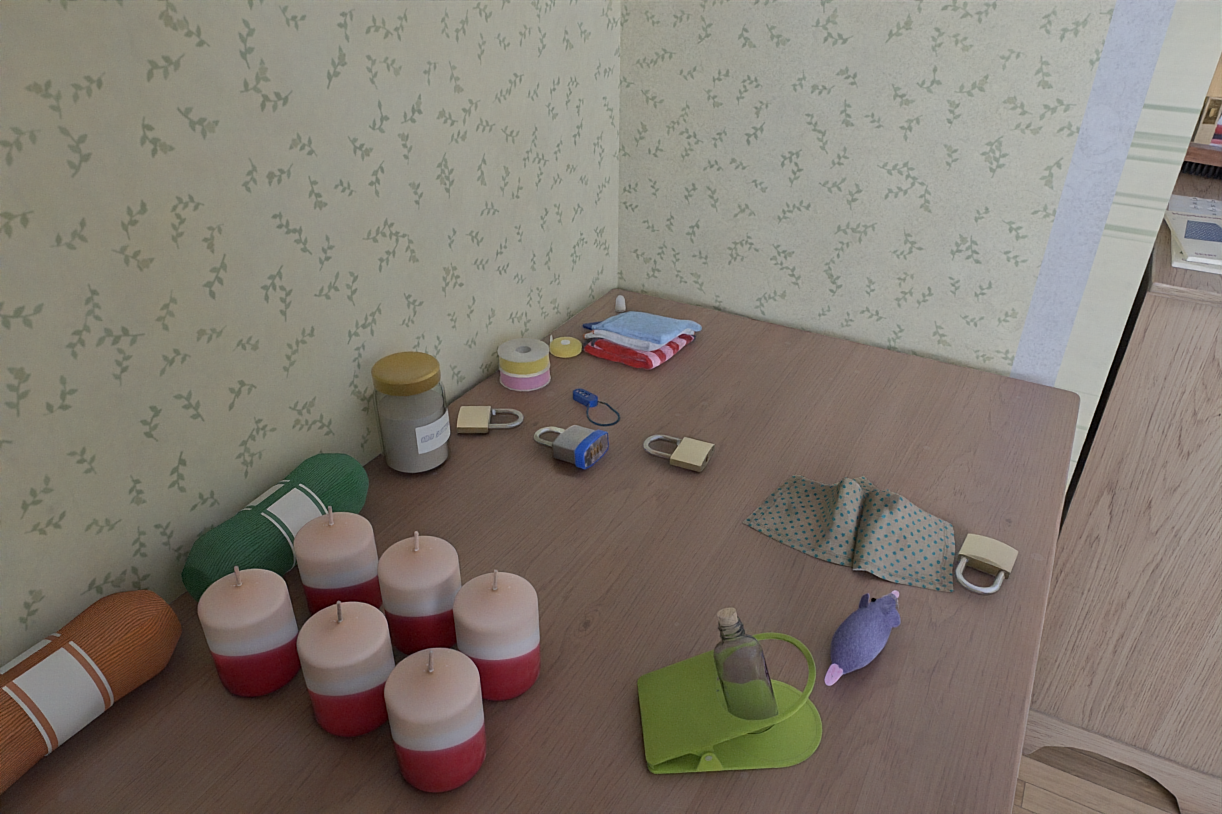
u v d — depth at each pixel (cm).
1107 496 127.8
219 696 72.3
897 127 117.7
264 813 63.2
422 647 75.3
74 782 65.3
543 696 72.6
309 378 92.6
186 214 74.7
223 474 85.7
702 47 125.8
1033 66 106.7
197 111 73.1
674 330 125.7
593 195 136.8
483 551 88.5
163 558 82.0
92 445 72.6
